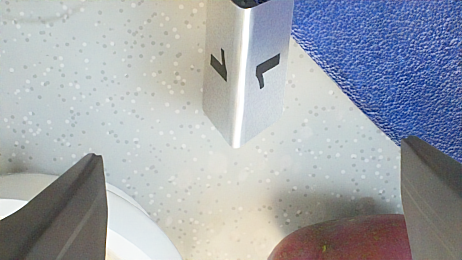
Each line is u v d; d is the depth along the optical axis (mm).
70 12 278
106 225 130
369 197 300
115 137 297
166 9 275
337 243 258
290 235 274
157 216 310
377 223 262
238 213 307
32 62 287
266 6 249
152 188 305
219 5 258
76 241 109
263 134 292
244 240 312
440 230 108
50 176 255
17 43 284
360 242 254
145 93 289
